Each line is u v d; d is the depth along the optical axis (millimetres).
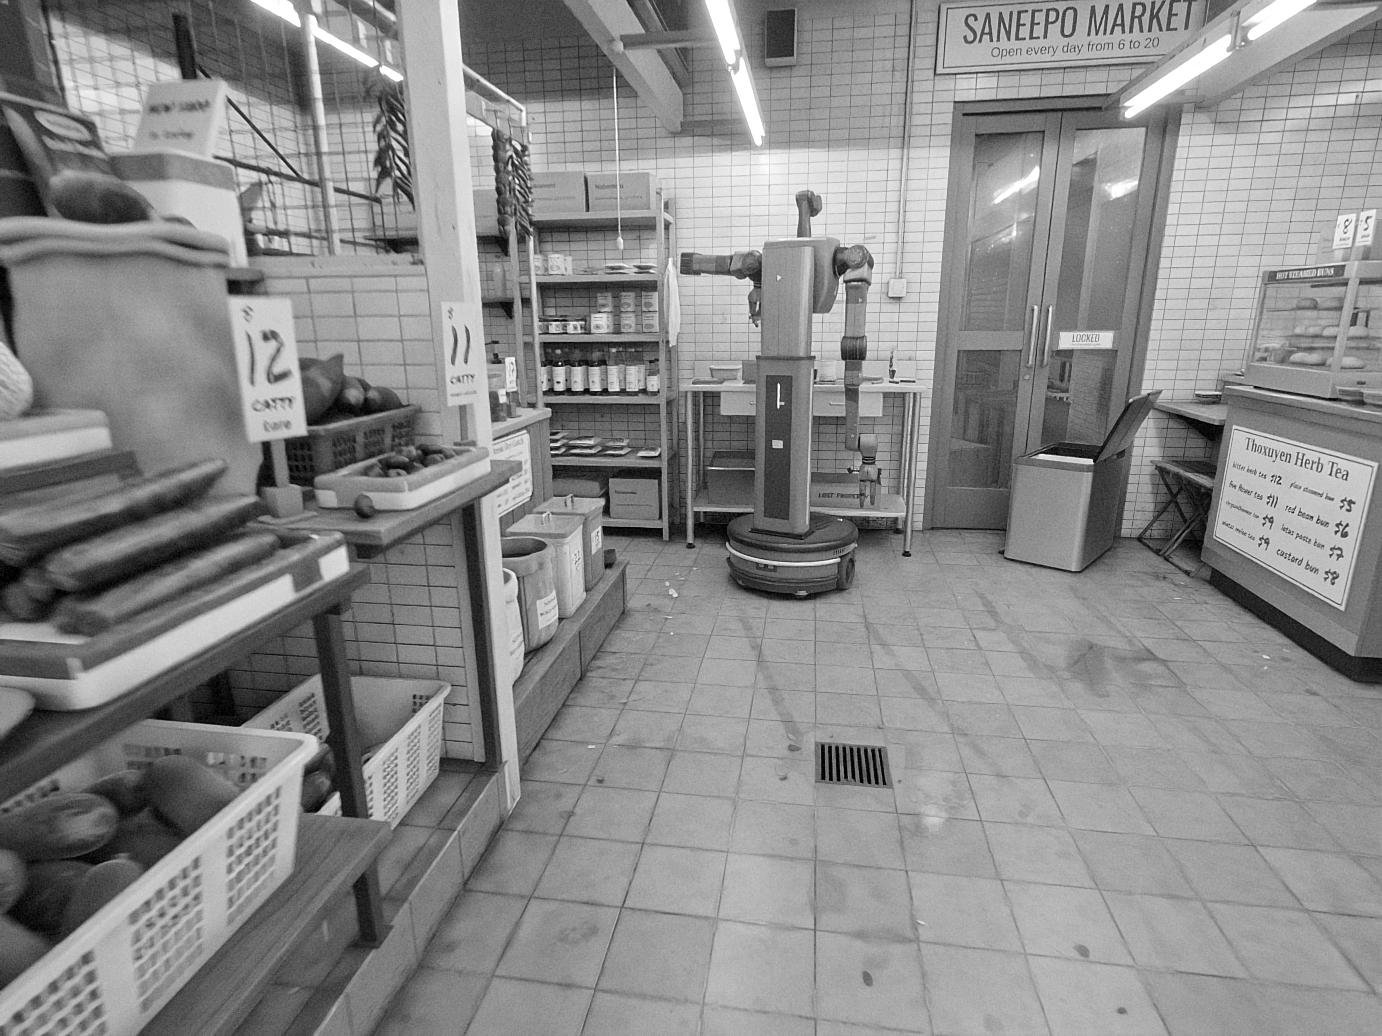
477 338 1603
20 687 586
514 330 4345
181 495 781
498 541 1745
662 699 2423
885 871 1666
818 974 1408
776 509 3253
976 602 3206
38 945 680
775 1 3706
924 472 4187
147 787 880
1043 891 1604
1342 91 3442
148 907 893
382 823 1041
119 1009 709
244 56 3780
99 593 681
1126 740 2165
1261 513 2961
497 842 1771
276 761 947
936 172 3790
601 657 2726
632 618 3075
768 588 3255
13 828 810
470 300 1565
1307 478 2694
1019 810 1866
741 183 3947
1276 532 2862
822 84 3768
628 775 2024
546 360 4189
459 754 1839
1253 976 1394
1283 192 3580
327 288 1581
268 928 864
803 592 3224
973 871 1664
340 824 1040
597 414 4397
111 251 951
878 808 1879
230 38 3687
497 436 2510
